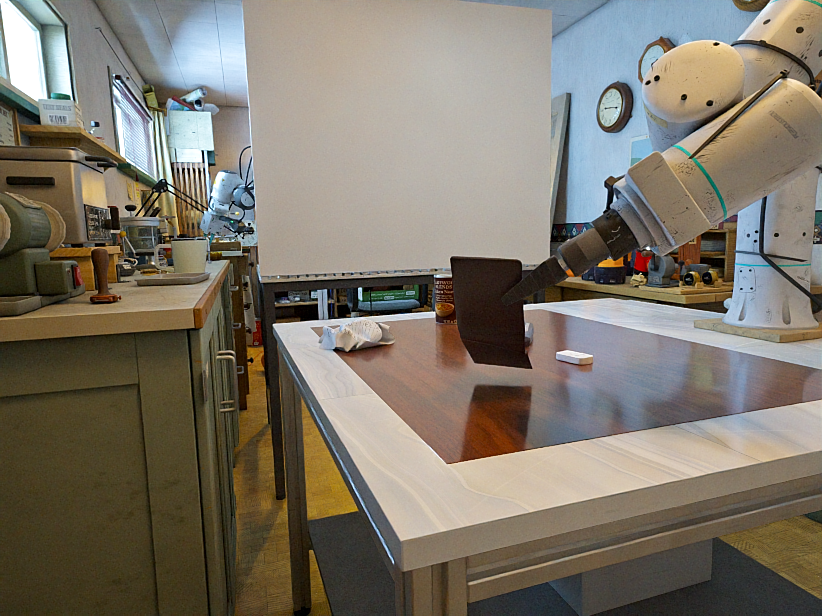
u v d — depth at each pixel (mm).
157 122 4283
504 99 2091
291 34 1840
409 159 2009
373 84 1939
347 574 1198
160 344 804
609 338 1057
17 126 1718
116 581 828
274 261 1909
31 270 859
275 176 1877
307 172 1907
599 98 3119
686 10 2563
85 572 813
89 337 775
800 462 507
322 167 1920
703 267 1977
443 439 559
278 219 1897
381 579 1177
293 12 1834
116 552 823
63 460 787
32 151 1075
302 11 1842
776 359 864
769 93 542
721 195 549
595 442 544
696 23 2513
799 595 1102
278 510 1954
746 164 536
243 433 2736
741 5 2235
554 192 3510
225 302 2245
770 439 542
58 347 764
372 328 1049
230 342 2269
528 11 2078
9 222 777
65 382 772
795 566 1571
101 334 764
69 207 1104
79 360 774
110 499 812
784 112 526
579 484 455
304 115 1882
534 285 612
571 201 3528
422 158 2023
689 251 2273
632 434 563
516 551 424
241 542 1757
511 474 476
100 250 881
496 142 2102
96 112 2775
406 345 1040
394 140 1984
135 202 3624
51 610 805
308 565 1396
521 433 570
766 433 558
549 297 2668
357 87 1924
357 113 1934
